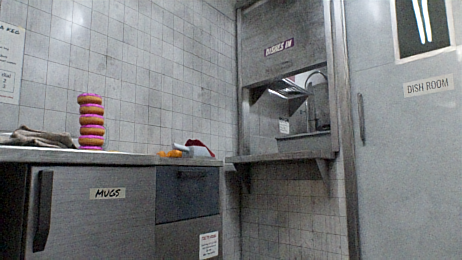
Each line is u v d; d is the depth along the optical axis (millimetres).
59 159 787
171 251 1184
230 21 2479
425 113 1525
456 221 1400
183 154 1453
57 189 796
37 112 1248
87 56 1447
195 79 2067
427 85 1527
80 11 1436
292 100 3217
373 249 1661
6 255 902
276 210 2108
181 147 1377
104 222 895
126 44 1634
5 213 990
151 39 1780
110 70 1542
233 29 2505
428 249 1472
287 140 2293
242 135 2373
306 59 1993
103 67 1511
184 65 1990
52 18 1328
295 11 2091
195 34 2107
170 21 1920
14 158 706
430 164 1492
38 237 721
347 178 1739
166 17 1894
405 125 1589
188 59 2027
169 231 1184
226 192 2239
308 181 1937
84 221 847
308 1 2016
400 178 1588
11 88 1178
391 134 1638
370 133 1722
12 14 1205
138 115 1660
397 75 1638
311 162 1932
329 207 1815
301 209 1959
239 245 2315
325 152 1666
